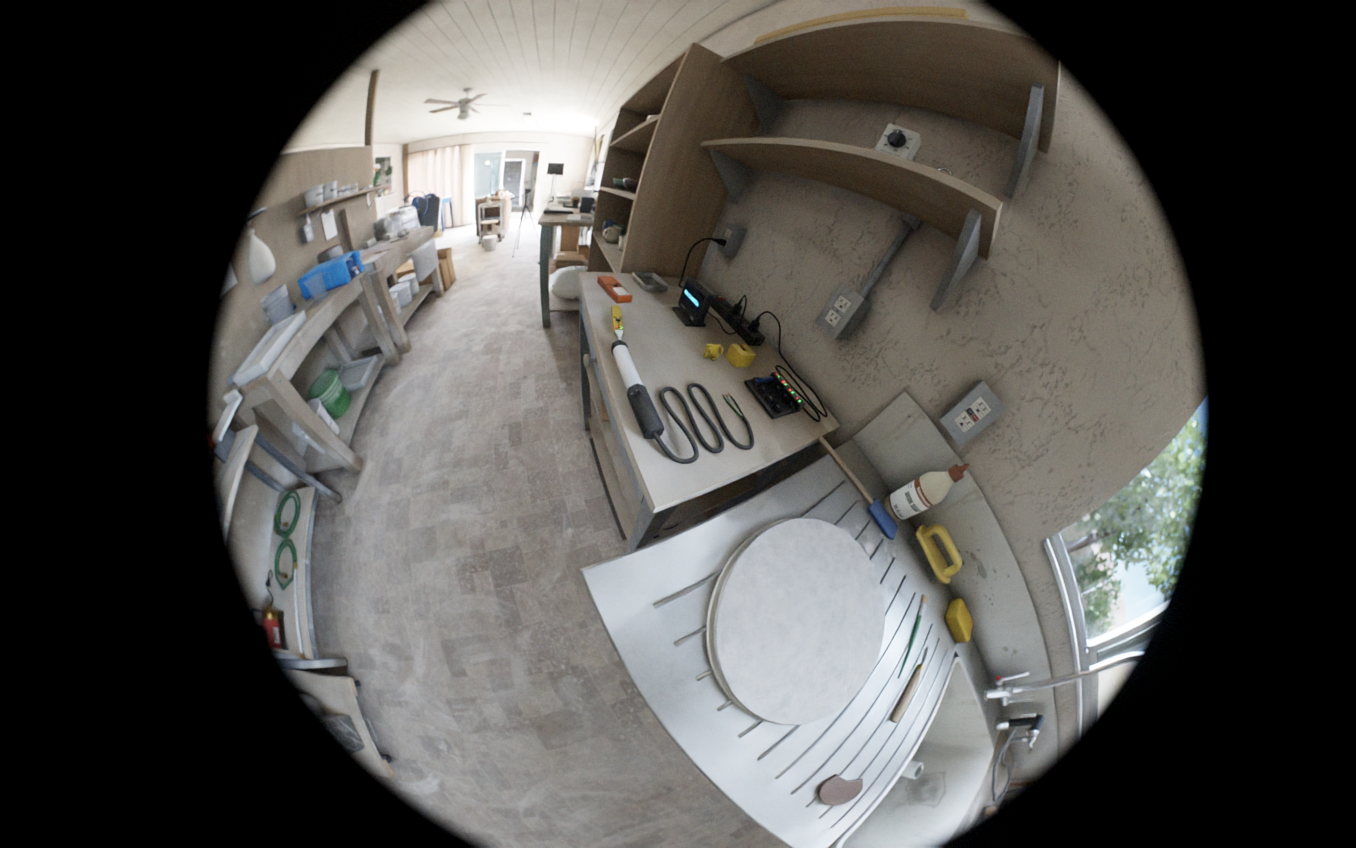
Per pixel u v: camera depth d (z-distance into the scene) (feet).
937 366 1.152
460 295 5.221
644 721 1.422
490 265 7.040
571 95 3.626
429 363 3.434
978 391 0.865
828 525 1.081
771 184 1.798
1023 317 0.596
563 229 9.040
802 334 2.040
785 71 0.686
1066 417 0.430
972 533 0.932
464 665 1.016
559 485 3.335
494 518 2.553
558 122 6.684
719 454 1.215
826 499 1.245
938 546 1.144
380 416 2.200
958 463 1.057
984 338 0.846
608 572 0.691
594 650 1.969
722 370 1.720
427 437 2.639
